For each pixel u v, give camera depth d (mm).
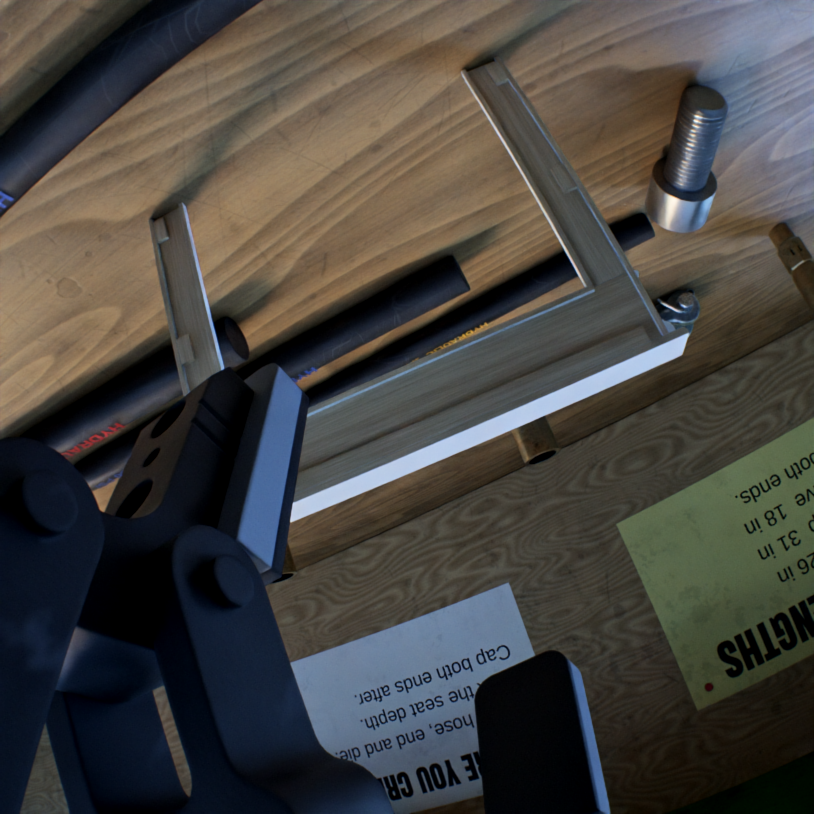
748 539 577
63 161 189
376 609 708
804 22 228
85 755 58
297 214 252
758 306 509
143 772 63
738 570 575
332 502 193
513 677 138
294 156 225
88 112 159
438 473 604
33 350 264
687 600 588
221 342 284
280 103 202
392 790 653
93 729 61
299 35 181
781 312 542
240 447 84
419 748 654
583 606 626
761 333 574
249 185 230
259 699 56
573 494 654
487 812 118
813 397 579
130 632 55
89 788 56
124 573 58
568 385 173
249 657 58
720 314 495
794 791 434
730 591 574
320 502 189
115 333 275
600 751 586
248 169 223
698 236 371
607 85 238
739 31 226
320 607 734
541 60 218
